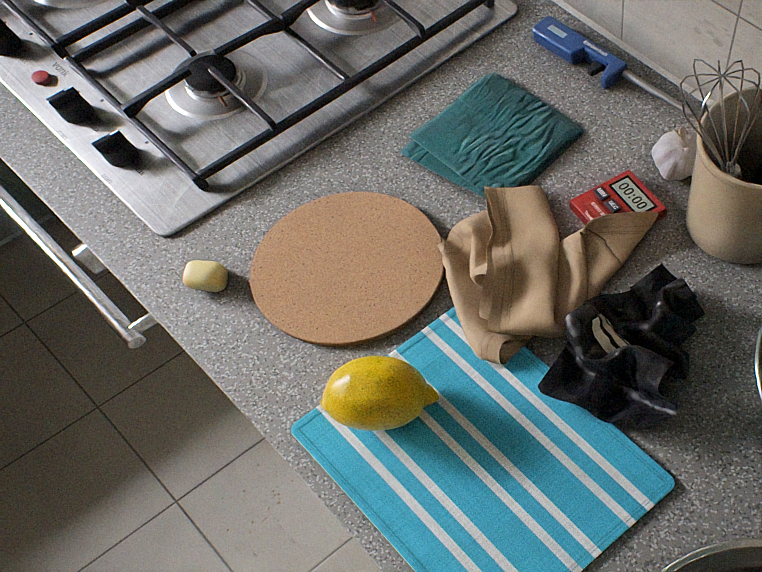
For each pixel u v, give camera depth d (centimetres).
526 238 88.5
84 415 183.6
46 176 98.3
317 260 89.6
